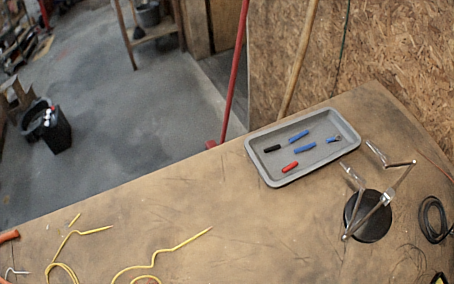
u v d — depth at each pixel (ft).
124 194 1.125
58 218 1.027
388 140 1.211
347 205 0.974
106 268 0.873
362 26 1.579
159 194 1.120
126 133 5.457
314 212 1.005
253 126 4.809
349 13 1.640
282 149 1.226
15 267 0.774
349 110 1.383
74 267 0.856
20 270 0.771
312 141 1.243
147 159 4.948
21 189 4.496
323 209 1.008
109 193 1.130
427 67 1.127
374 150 0.900
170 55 7.474
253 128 4.849
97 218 1.039
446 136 1.117
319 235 0.932
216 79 6.452
